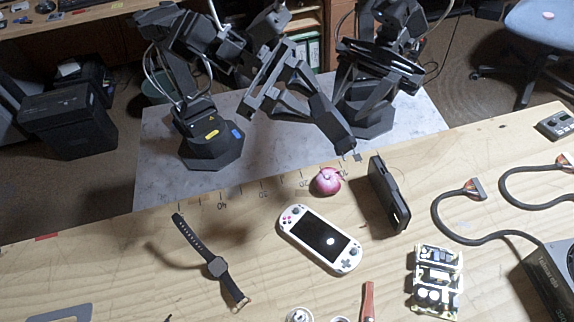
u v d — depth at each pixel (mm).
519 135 814
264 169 1012
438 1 2581
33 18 1572
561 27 1655
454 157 791
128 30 2390
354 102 1034
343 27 1829
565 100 1991
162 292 657
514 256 645
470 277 629
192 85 904
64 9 1571
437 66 2246
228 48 489
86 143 1934
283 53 542
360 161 805
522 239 663
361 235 695
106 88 2215
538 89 2061
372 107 535
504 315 586
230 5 2095
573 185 724
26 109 1736
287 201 756
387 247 676
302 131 1090
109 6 1580
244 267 674
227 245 705
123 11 1573
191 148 1043
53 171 1974
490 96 2057
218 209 758
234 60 492
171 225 743
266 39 423
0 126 1955
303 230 694
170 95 1909
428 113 1094
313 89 524
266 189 779
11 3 1683
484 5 2514
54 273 697
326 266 663
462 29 2477
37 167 2003
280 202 756
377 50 542
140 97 2305
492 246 660
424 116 1087
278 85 1231
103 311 644
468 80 2155
